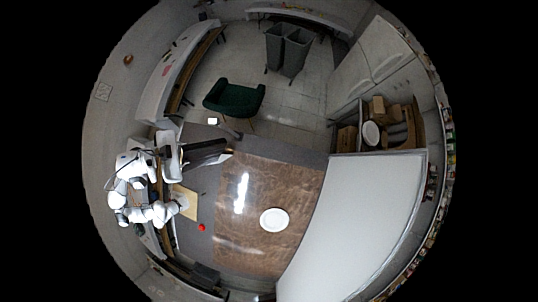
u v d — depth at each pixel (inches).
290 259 32.58
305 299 11.47
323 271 15.05
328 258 16.59
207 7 37.91
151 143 45.59
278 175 33.46
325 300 7.07
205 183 33.44
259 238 32.87
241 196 33.29
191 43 39.46
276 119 67.62
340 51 69.80
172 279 32.05
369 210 13.06
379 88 23.37
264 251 32.68
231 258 32.51
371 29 11.33
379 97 24.78
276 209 32.43
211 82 68.49
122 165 5.93
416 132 14.15
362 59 25.28
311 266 20.14
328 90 62.42
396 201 8.20
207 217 33.10
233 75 68.58
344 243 15.01
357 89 32.38
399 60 8.01
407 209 5.67
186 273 46.77
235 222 33.04
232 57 69.15
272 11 44.35
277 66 58.25
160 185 49.28
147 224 36.38
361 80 26.60
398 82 14.73
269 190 33.35
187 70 51.27
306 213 33.12
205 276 41.67
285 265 32.41
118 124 29.85
